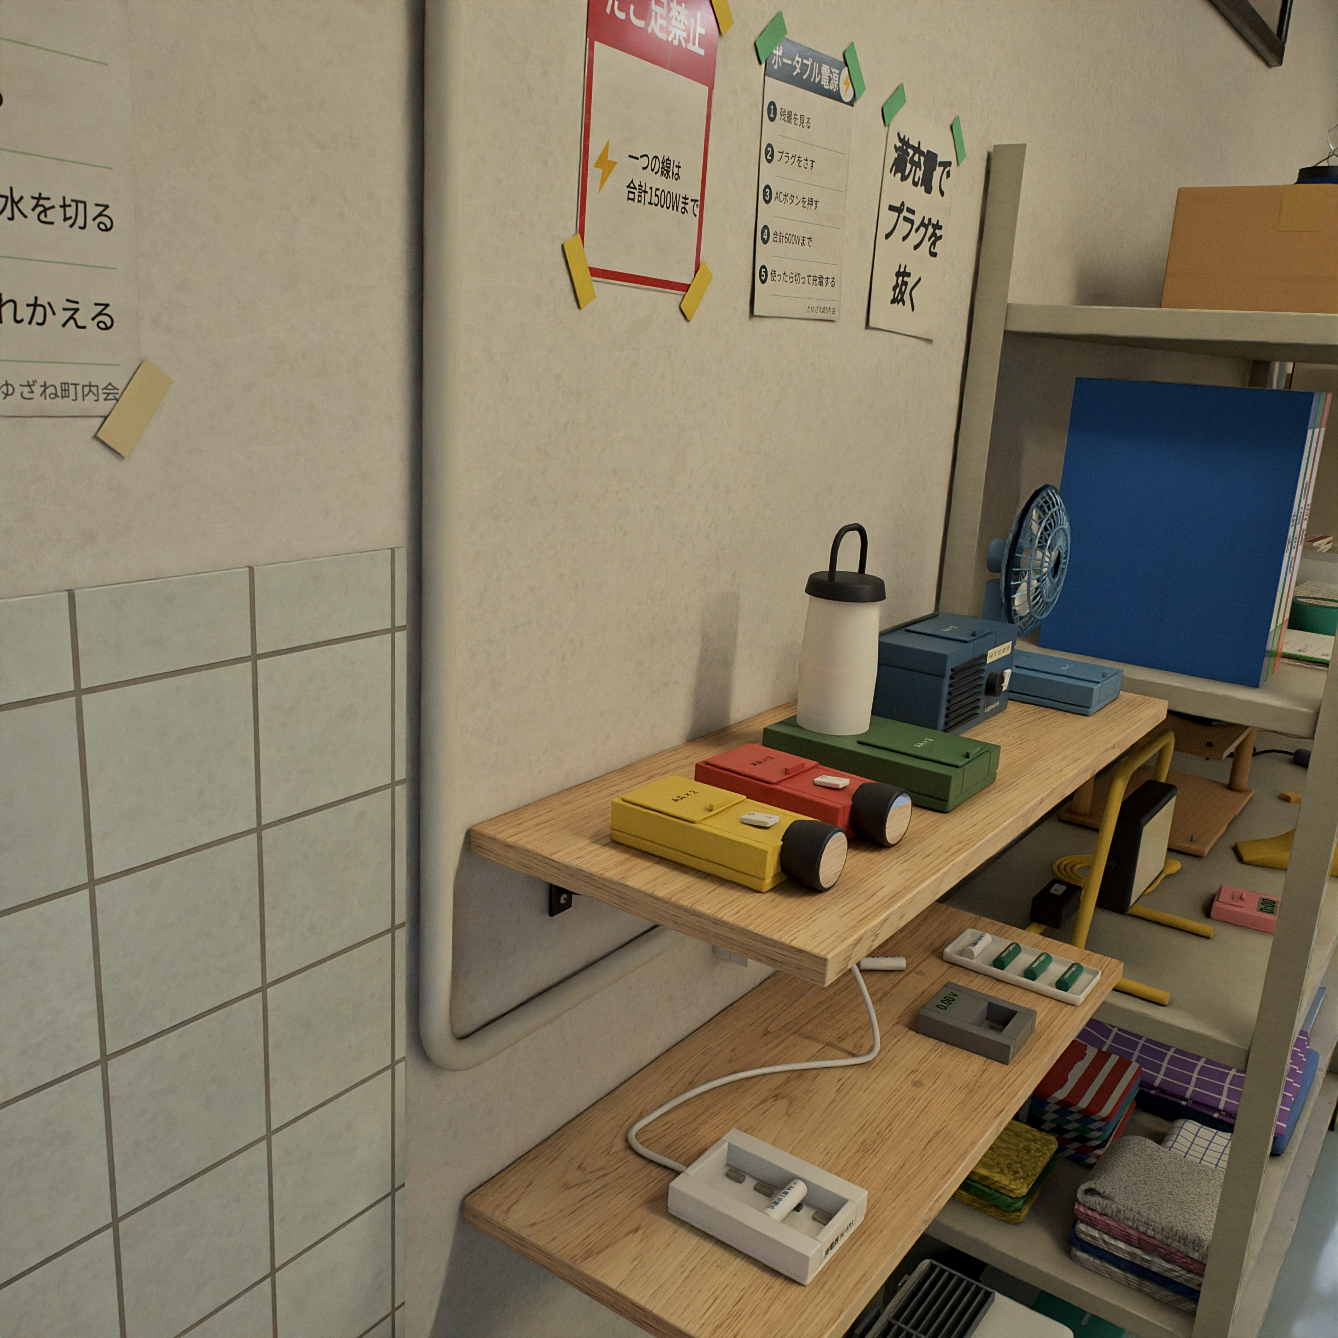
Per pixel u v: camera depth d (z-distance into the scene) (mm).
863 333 1177
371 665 745
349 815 755
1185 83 1839
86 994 631
